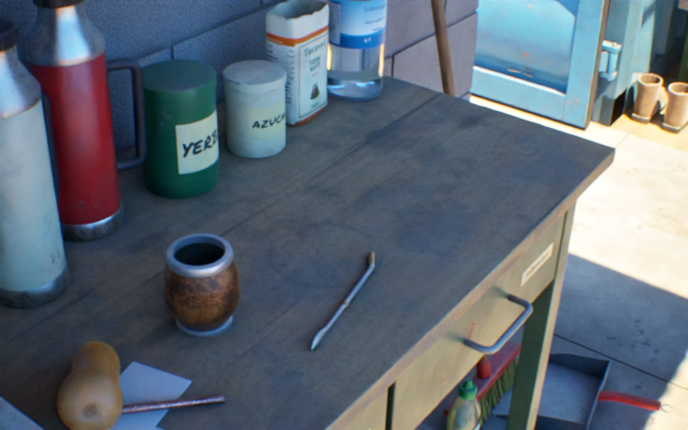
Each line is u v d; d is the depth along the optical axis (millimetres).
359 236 1114
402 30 1829
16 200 904
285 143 1318
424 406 1115
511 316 1282
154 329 950
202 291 902
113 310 975
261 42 1476
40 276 960
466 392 1534
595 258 2670
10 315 959
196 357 914
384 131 1359
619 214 2889
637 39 3397
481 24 3470
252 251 1080
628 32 3265
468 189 1219
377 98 1459
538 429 2061
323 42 1350
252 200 1180
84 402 753
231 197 1185
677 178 3107
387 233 1122
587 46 3237
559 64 3342
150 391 867
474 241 1111
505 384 2139
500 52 3472
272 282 1028
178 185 1166
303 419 844
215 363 908
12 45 851
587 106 3339
